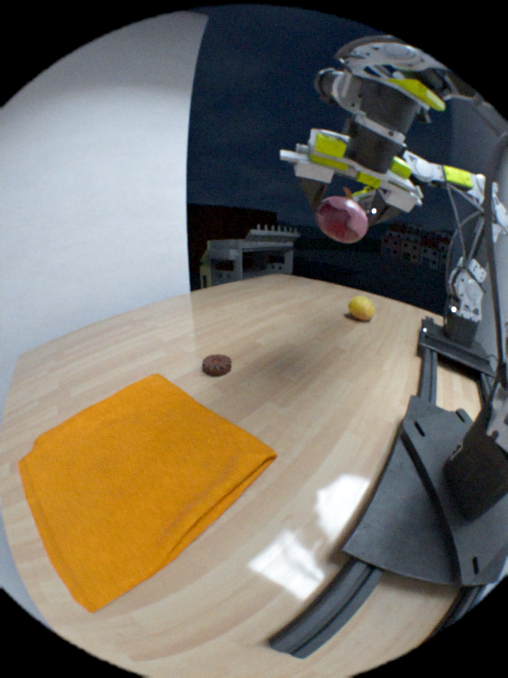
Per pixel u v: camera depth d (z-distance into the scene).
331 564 0.105
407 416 0.207
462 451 0.105
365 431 0.240
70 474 0.160
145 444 0.217
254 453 0.197
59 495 0.132
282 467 0.207
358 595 0.058
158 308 0.677
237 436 0.223
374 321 0.576
